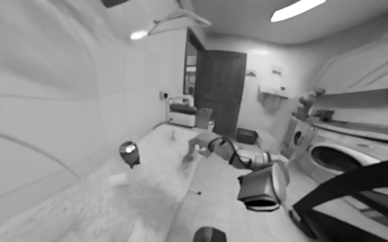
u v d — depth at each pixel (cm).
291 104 200.7
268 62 189.4
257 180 14.1
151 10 51.7
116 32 37.1
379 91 126.1
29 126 24.9
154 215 21.7
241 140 240.9
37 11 25.3
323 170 110.6
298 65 164.6
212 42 211.4
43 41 25.2
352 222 86.6
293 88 186.4
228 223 74.5
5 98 23.3
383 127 118.6
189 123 82.0
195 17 40.6
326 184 58.4
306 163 128.7
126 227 18.0
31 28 24.7
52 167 28.4
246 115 247.4
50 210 21.6
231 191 116.3
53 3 26.7
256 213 81.0
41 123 25.6
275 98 203.9
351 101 135.9
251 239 63.3
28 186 27.2
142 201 25.4
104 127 45.5
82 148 32.9
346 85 124.1
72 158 30.8
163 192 30.7
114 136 53.5
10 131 24.0
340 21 127.0
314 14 111.6
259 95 222.6
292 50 159.1
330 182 57.2
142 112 76.7
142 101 74.5
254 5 96.6
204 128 81.2
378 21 137.7
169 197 29.2
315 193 62.6
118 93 52.0
